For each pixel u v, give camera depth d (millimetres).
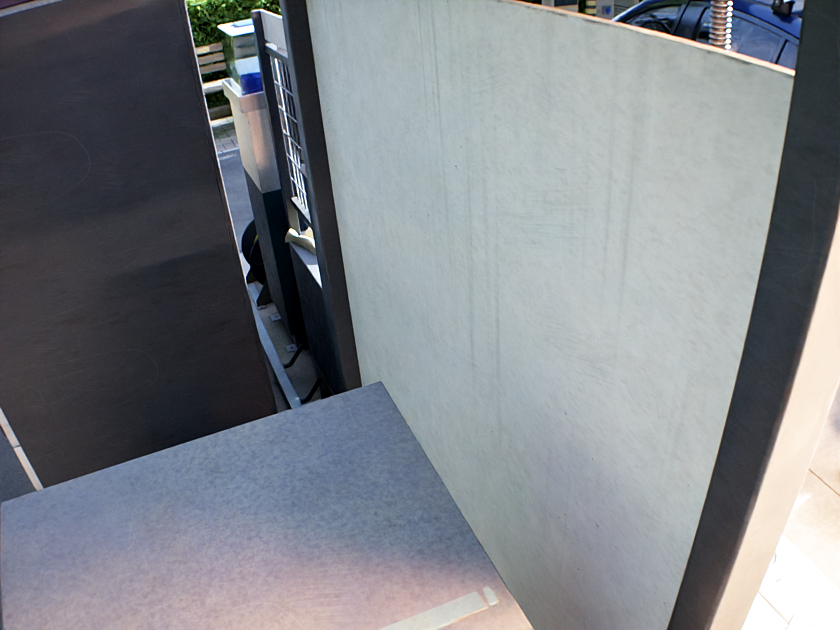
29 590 544
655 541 600
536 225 630
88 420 1543
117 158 1259
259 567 557
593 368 615
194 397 1624
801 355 342
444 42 676
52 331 1394
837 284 320
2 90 1103
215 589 543
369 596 534
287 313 3392
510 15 549
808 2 262
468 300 838
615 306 553
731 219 402
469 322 857
